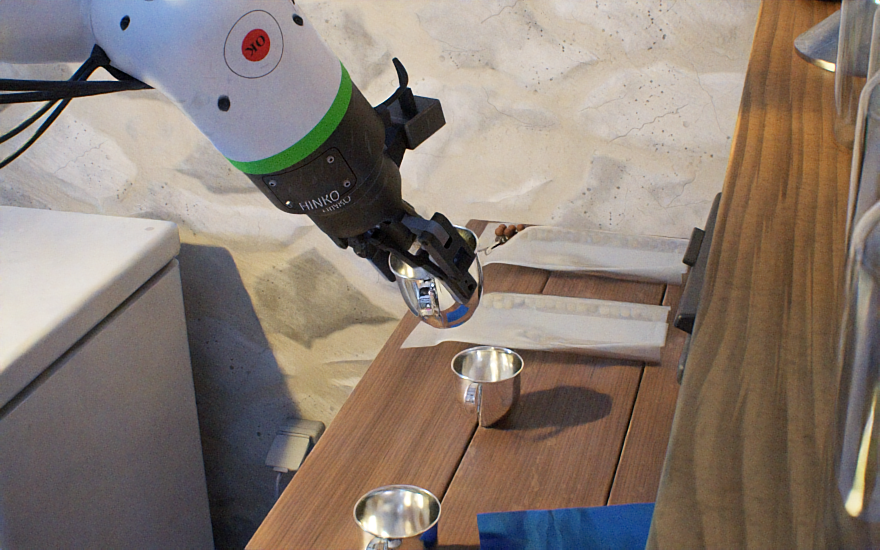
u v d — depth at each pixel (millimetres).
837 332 451
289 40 769
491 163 1784
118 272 1701
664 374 1380
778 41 835
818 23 816
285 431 2042
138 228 1829
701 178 1704
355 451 1252
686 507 355
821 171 604
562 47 1682
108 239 1794
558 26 1671
